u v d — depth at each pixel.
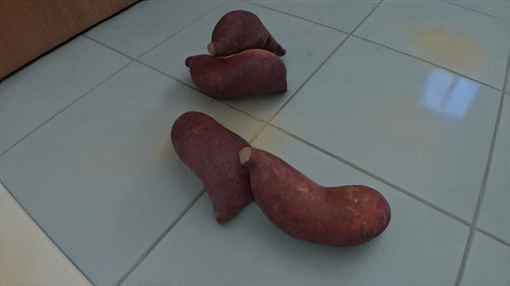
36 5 0.533
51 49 0.609
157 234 0.351
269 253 0.336
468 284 0.306
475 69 0.542
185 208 0.373
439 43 0.596
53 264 0.327
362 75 0.528
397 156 0.417
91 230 0.354
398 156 0.417
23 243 0.342
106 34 0.637
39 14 0.545
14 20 0.513
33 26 0.545
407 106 0.479
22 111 0.490
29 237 0.347
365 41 0.597
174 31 0.632
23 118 0.479
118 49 0.597
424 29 0.630
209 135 0.342
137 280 0.317
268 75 0.437
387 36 0.610
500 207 0.362
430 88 0.506
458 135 0.439
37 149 0.435
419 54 0.570
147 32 0.634
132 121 0.467
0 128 0.466
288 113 0.472
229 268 0.326
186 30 0.633
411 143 0.431
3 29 0.504
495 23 0.655
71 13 0.596
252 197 0.345
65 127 0.463
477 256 0.324
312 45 0.588
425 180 0.391
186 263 0.330
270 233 0.351
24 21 0.528
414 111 0.472
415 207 0.367
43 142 0.444
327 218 0.297
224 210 0.343
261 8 0.687
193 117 0.365
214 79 0.444
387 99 0.489
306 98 0.492
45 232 0.353
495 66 0.548
